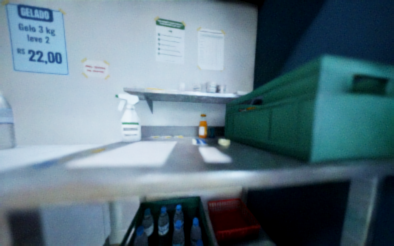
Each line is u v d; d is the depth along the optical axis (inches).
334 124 7.65
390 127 8.52
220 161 8.26
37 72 21.51
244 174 6.30
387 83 8.14
